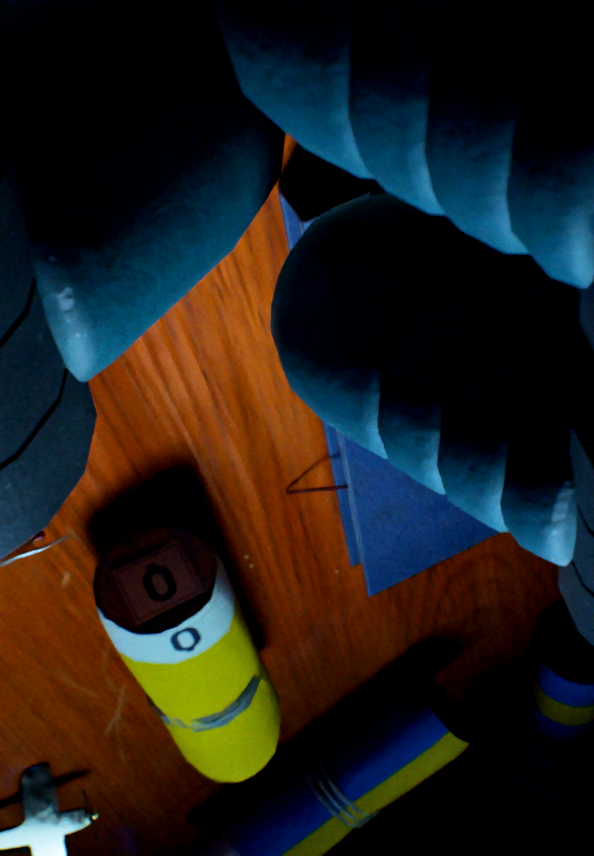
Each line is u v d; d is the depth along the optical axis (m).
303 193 0.384
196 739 0.526
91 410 0.082
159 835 0.685
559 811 0.854
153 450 0.453
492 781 0.848
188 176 0.076
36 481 0.077
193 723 0.516
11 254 0.068
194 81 0.075
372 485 0.495
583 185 0.057
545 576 0.661
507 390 0.076
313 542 0.541
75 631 0.513
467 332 0.077
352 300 0.081
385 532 0.524
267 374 0.450
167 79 0.075
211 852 0.670
